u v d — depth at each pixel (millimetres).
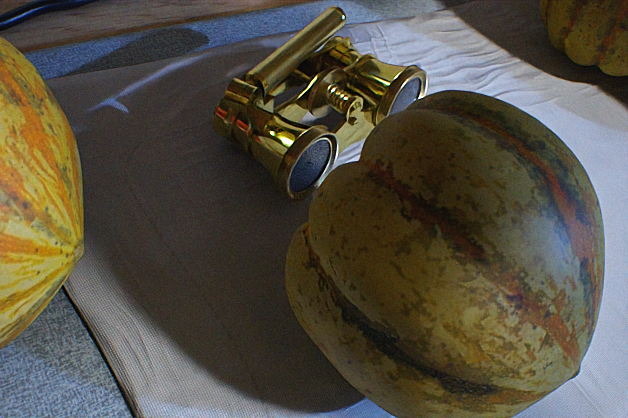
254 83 205
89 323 188
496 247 135
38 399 173
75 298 192
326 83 232
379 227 140
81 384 179
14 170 134
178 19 316
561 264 138
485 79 308
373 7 323
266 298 208
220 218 222
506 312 136
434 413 149
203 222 220
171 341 191
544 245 137
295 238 166
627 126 313
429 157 142
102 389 179
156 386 182
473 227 135
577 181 146
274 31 292
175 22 314
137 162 228
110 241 206
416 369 144
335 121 266
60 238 148
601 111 315
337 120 266
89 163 222
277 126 218
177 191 225
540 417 206
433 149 142
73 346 185
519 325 138
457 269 134
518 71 318
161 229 214
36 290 147
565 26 308
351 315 148
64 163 152
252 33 288
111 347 186
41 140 144
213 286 206
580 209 144
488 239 135
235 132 229
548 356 145
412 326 137
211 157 238
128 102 243
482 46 323
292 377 194
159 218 216
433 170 140
